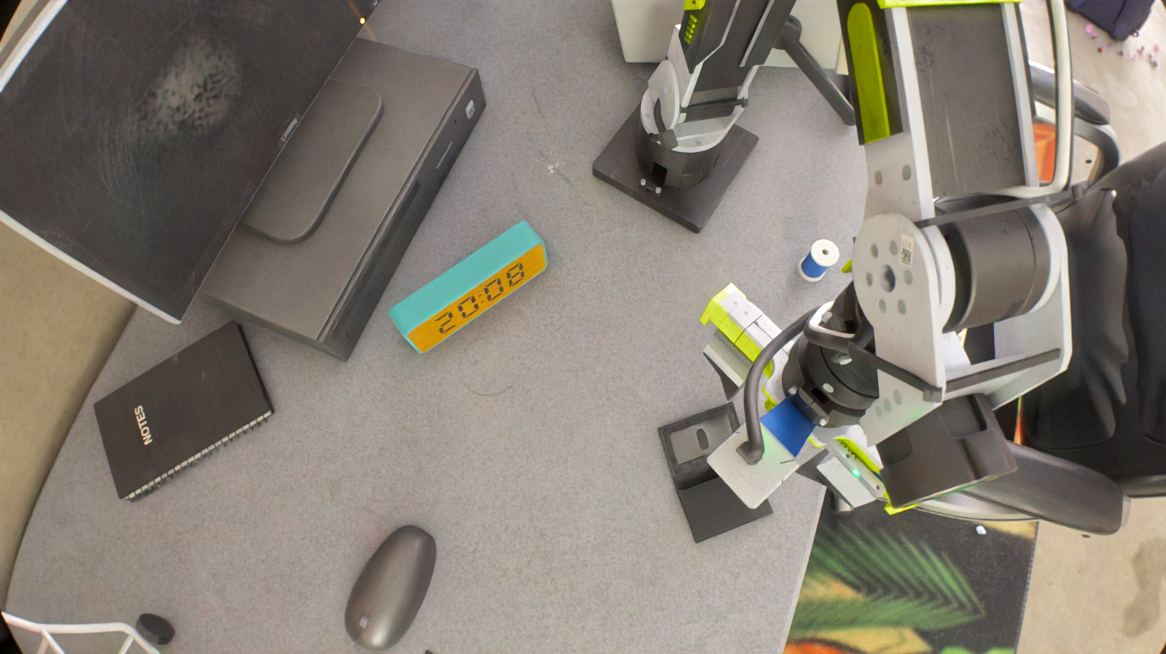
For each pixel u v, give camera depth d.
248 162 0.485
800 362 0.332
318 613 0.480
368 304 0.556
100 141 0.339
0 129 0.262
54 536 0.493
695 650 0.473
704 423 0.523
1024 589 1.151
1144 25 1.825
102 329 0.576
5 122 0.264
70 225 0.335
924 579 1.165
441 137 0.584
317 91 0.545
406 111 0.587
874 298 0.245
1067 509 0.559
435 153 0.583
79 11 0.288
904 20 0.199
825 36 0.572
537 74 0.686
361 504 0.513
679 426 0.519
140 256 0.402
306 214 0.530
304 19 0.490
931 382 0.215
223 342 0.553
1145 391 0.611
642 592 0.490
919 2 0.198
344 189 0.553
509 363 0.560
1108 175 0.793
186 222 0.437
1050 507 0.561
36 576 0.477
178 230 0.431
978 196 0.227
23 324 0.477
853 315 0.283
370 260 0.532
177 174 0.413
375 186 0.555
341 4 0.532
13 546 0.507
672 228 0.614
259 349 0.564
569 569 0.496
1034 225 0.210
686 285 0.590
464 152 0.646
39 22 0.266
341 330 0.524
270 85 0.479
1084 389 0.694
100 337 0.577
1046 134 1.585
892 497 0.264
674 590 0.490
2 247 0.432
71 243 0.340
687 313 0.580
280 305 0.511
